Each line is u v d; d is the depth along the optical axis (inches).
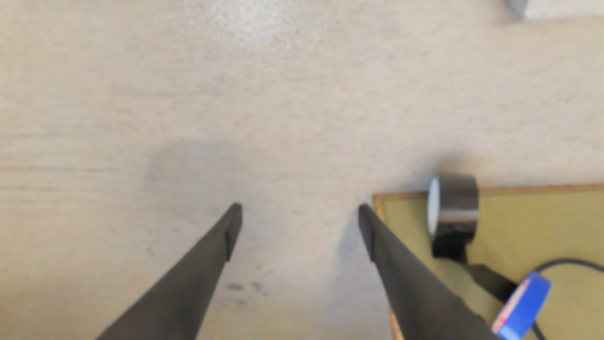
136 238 26.40
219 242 5.50
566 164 21.21
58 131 19.59
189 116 18.89
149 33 15.84
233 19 15.41
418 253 20.05
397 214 21.80
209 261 4.92
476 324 3.56
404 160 21.02
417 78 17.33
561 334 16.86
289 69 17.02
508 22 15.48
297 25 15.58
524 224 20.73
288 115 18.84
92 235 26.16
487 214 21.34
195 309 4.17
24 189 22.79
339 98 18.12
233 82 17.50
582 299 17.81
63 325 36.86
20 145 20.28
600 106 18.42
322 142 20.09
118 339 3.33
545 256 19.39
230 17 15.33
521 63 16.79
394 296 4.60
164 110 18.64
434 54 16.49
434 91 17.83
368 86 17.64
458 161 21.07
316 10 15.14
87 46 16.25
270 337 38.88
